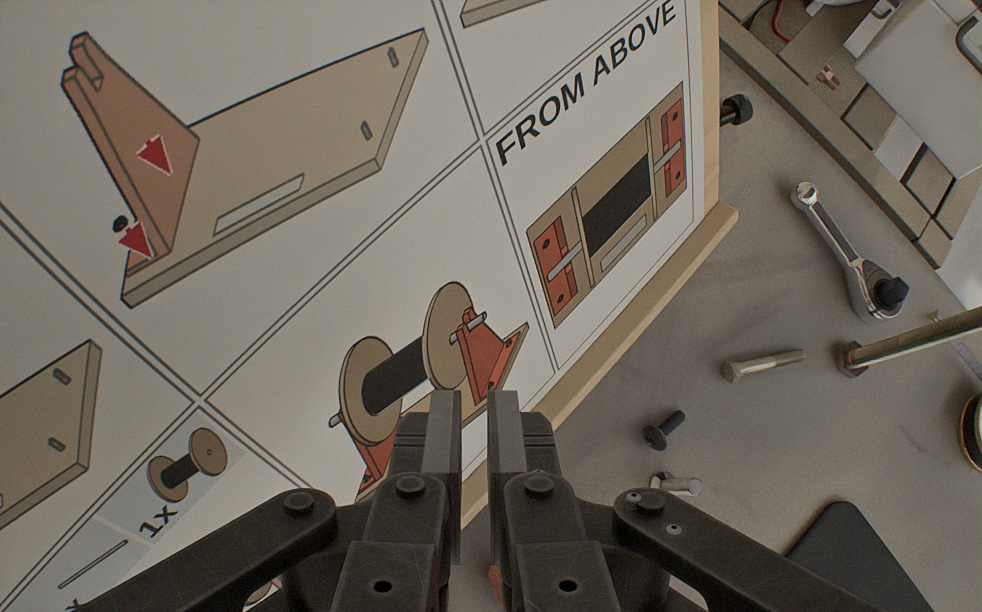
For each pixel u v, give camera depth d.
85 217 0.116
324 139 0.150
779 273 0.346
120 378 0.138
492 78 0.178
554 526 0.107
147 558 0.168
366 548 0.093
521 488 0.117
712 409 0.321
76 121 0.106
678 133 0.269
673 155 0.275
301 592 0.108
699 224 0.329
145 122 0.116
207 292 0.146
